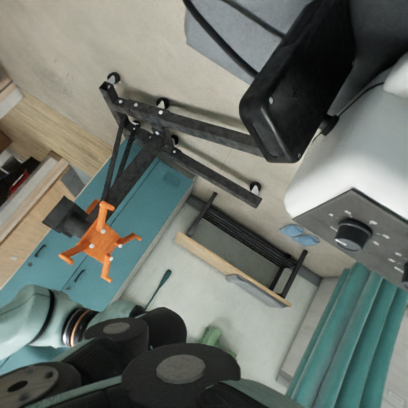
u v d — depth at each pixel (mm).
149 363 60
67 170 4491
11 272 4809
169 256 2489
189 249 2440
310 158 264
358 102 229
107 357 95
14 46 2105
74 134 3069
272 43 285
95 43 1533
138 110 1571
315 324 2299
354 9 230
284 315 2504
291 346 2428
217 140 1380
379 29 232
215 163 1907
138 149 2194
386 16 225
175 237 2347
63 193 4811
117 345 102
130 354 105
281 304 2185
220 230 2611
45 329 453
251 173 1765
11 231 4148
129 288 2379
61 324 436
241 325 2432
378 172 190
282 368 2360
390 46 238
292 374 2193
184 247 2489
